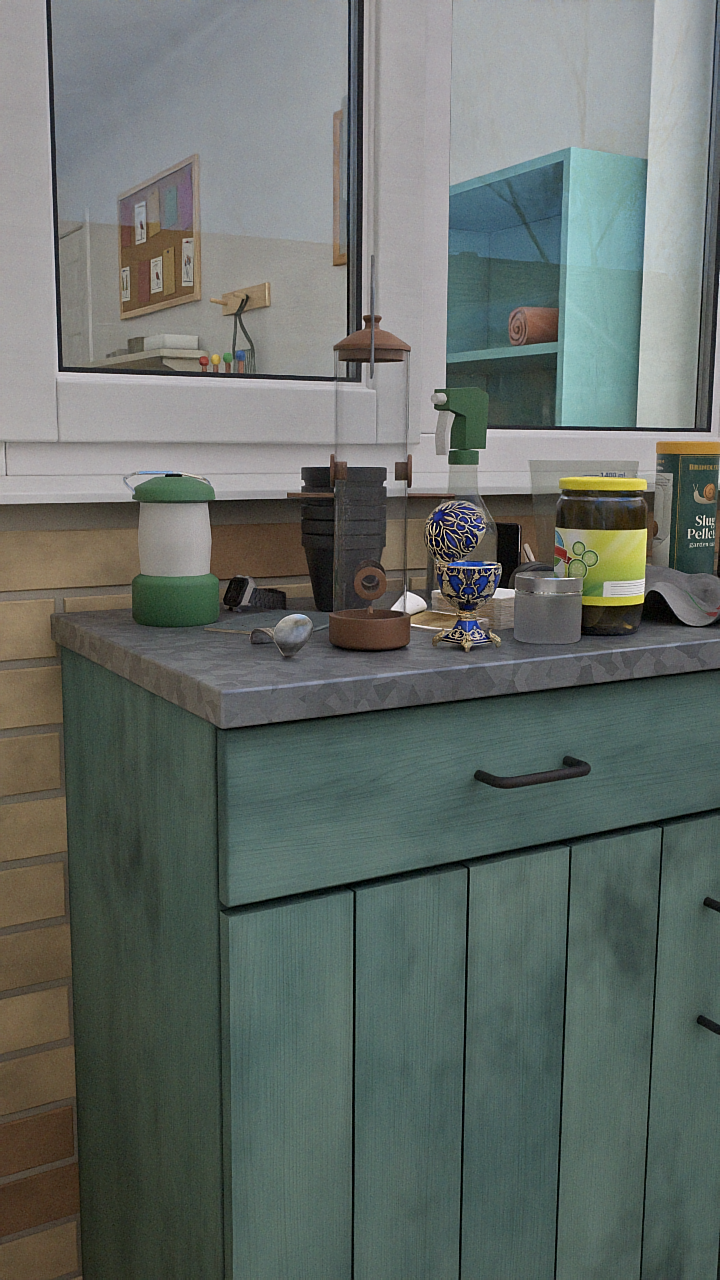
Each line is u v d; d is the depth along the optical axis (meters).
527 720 1.067
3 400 1.267
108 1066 1.256
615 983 1.170
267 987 0.970
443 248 1.530
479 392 1.376
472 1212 1.118
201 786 0.963
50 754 1.315
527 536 1.602
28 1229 1.385
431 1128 1.078
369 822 0.997
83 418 1.312
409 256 1.488
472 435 1.375
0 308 1.252
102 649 1.133
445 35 1.487
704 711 1.178
